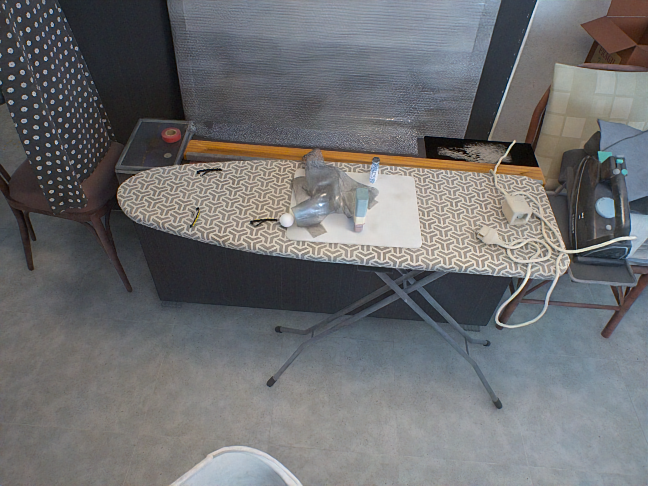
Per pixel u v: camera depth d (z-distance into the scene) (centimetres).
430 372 192.7
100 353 192.5
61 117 161.3
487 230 121.0
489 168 158.7
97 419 175.0
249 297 200.0
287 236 121.5
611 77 171.0
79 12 172.3
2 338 195.2
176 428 174.0
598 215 123.5
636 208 150.4
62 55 157.3
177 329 201.2
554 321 211.4
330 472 166.1
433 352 198.8
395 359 195.9
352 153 161.1
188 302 206.6
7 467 163.1
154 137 166.5
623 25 199.7
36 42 144.0
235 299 201.8
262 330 202.5
